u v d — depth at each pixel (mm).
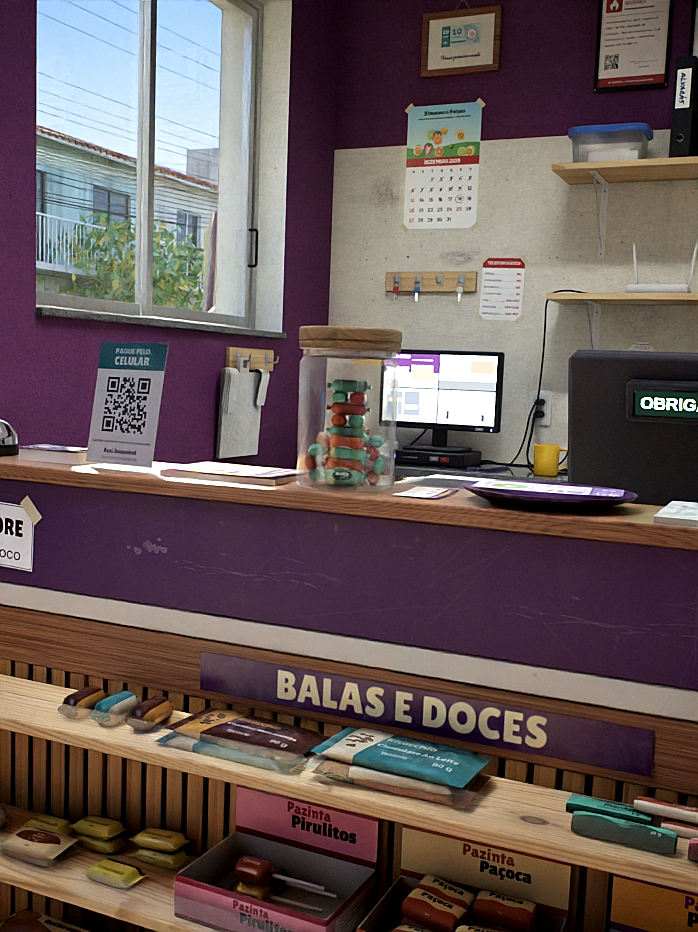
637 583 933
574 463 1280
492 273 3468
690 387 1172
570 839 878
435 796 939
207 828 1174
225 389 3032
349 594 1059
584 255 3334
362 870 1072
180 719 1138
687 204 3187
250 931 1000
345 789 965
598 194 3298
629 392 1203
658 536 914
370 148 3615
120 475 1162
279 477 1129
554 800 958
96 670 1212
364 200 3642
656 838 855
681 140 2962
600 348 3338
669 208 3210
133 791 1207
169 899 1076
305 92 3438
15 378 2297
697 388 1168
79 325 2482
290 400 3521
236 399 3088
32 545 1233
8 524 1246
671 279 3226
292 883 1087
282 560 1089
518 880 1002
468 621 1006
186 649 1154
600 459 1264
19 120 2244
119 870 1102
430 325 3579
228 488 1100
